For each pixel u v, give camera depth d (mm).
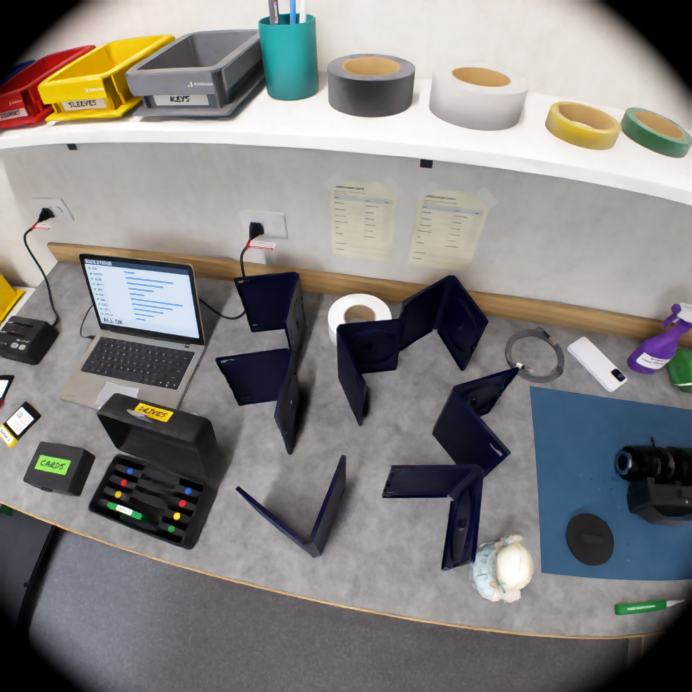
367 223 844
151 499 680
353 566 656
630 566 630
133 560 1427
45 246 1119
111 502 615
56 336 951
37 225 935
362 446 785
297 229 897
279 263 1002
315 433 803
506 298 927
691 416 803
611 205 688
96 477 745
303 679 1204
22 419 810
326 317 987
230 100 495
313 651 1258
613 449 766
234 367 724
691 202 418
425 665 1225
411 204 786
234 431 807
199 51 573
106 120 518
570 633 576
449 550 627
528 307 930
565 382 867
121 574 1394
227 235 954
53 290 1062
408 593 628
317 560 662
